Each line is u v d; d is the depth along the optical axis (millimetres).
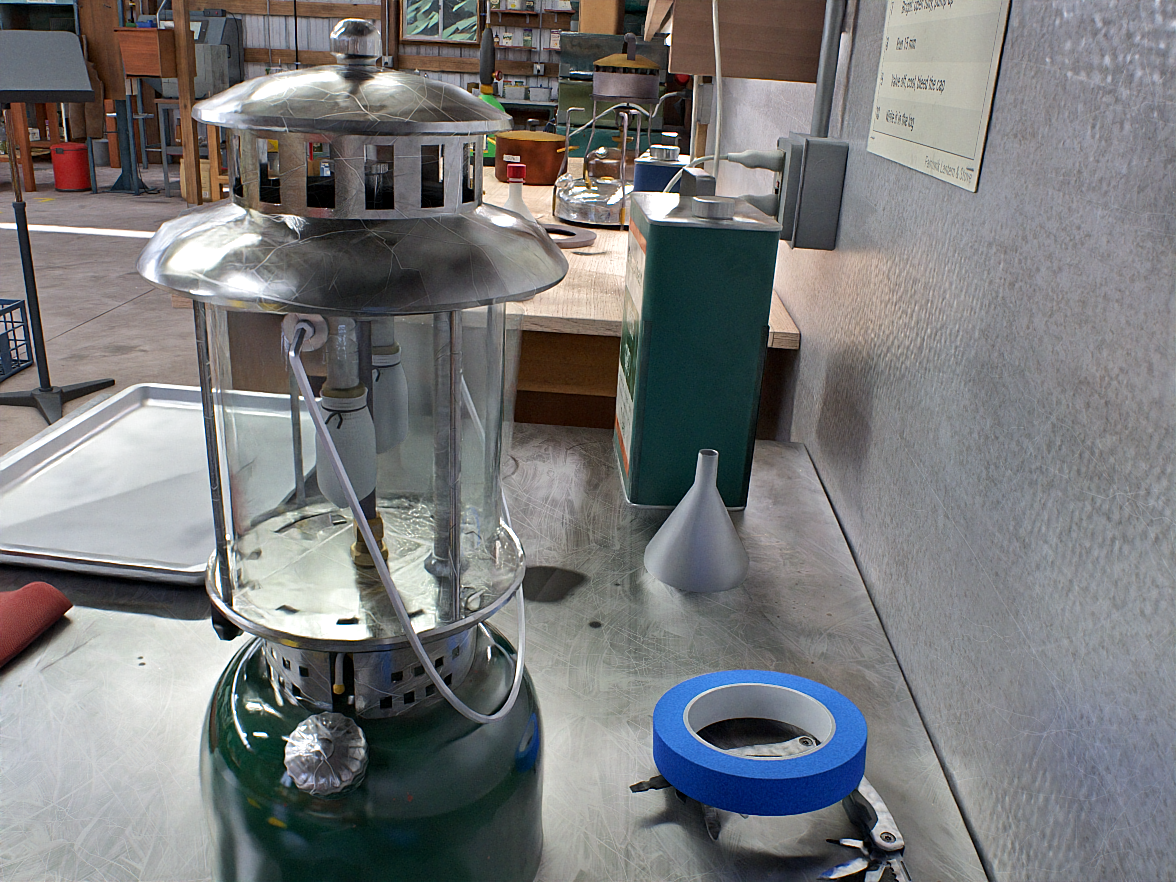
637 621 658
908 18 702
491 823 391
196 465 842
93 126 7700
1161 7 357
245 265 289
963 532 535
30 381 3624
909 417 649
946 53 610
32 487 781
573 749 531
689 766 475
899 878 441
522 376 1140
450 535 346
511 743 400
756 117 1564
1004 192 507
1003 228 505
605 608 671
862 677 610
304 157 299
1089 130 413
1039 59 470
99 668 569
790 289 1144
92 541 704
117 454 853
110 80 7696
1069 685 398
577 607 670
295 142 298
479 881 397
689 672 605
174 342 4190
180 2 6770
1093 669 380
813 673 612
